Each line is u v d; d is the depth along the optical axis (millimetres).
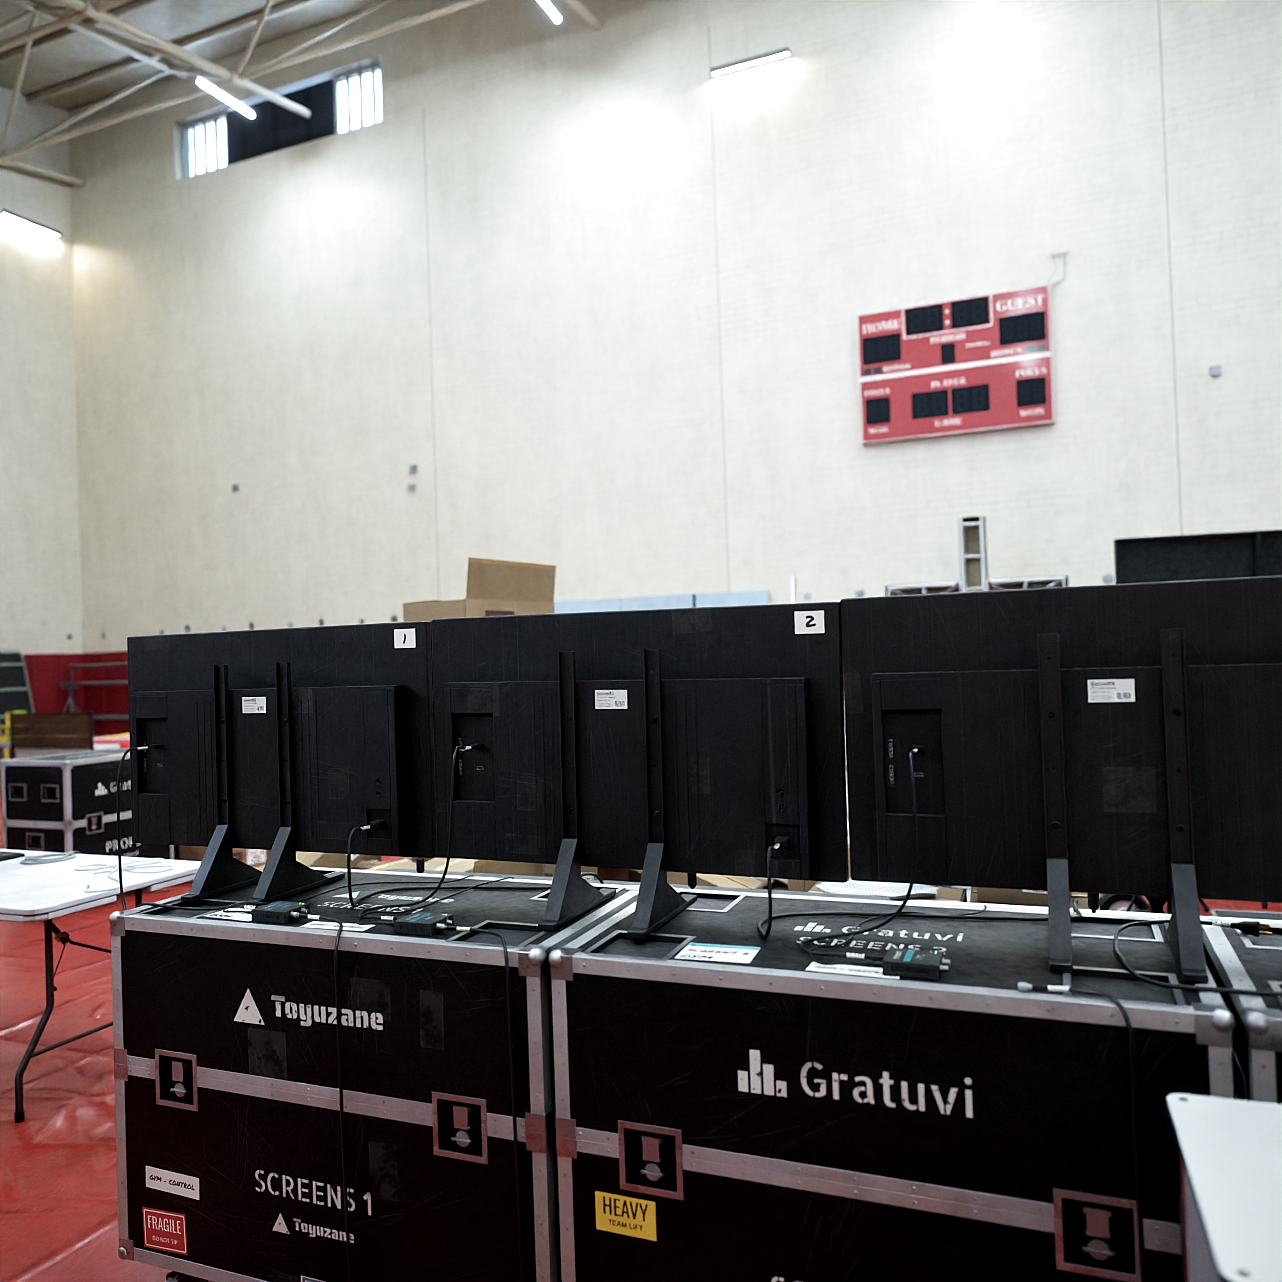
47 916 3300
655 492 16190
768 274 15463
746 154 15601
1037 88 13969
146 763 2692
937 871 1906
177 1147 2265
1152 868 1769
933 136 14511
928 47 14539
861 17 14914
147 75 20190
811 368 15202
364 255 18429
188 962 2253
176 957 2267
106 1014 4420
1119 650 1831
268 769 2517
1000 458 14154
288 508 19114
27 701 19704
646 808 2131
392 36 18190
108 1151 3152
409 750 2416
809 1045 1723
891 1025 1671
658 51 16174
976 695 1880
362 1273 2074
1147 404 13434
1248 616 1755
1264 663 1746
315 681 2521
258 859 7351
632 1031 1847
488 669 2332
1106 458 13627
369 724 2404
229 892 2543
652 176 16213
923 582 14561
